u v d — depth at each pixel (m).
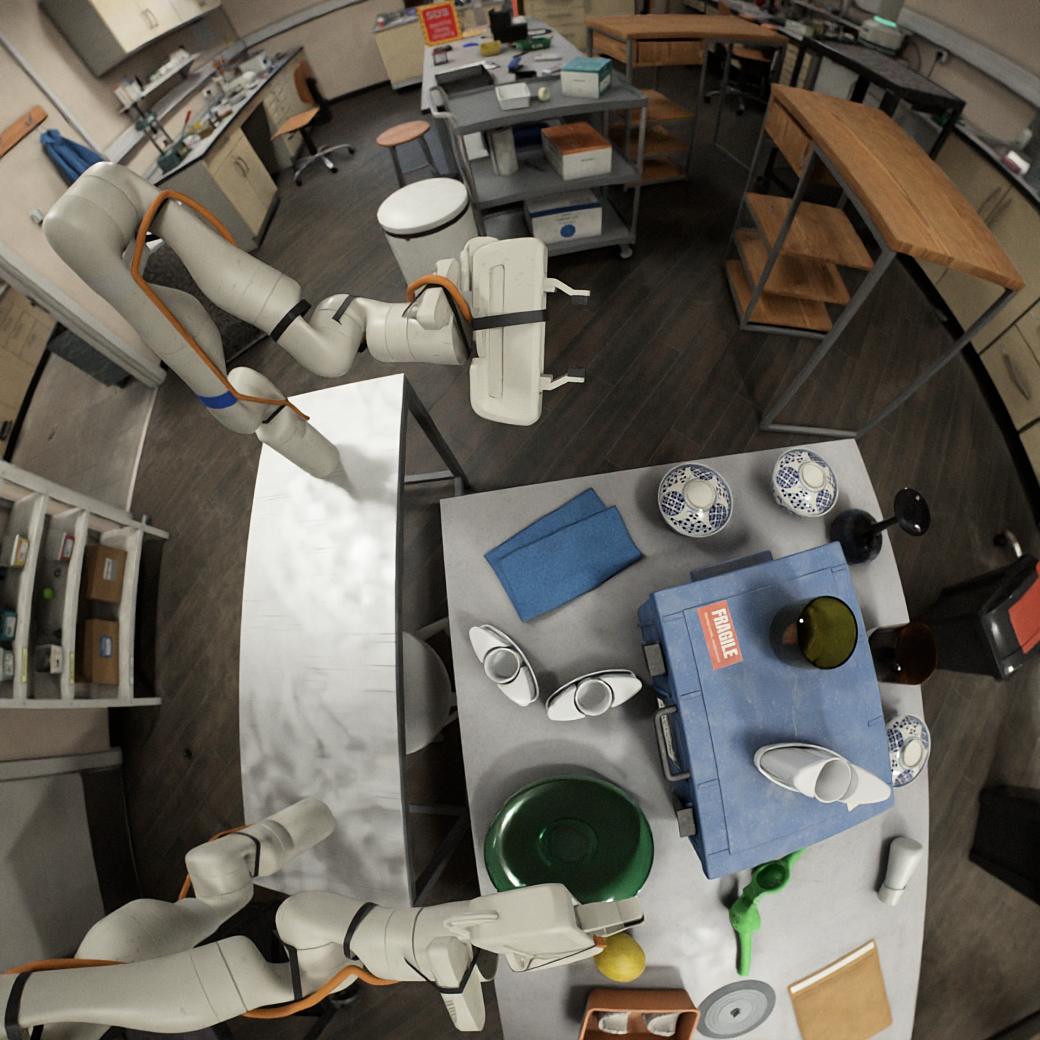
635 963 0.391
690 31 1.161
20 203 1.041
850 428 1.467
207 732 1.512
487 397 0.447
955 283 1.340
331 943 0.249
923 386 1.453
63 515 1.397
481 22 1.953
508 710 0.604
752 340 1.664
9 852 0.760
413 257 1.376
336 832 0.678
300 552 0.874
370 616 0.805
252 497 1.827
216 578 1.731
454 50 1.755
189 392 2.168
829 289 1.405
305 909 0.264
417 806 1.199
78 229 0.229
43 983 0.098
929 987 0.629
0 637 0.944
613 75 1.206
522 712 0.600
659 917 0.460
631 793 0.536
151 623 1.726
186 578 1.763
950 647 0.951
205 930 0.301
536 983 0.446
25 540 1.079
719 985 0.392
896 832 0.417
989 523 1.210
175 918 0.271
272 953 0.249
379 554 0.842
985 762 0.926
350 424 0.953
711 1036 0.351
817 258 1.222
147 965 0.159
